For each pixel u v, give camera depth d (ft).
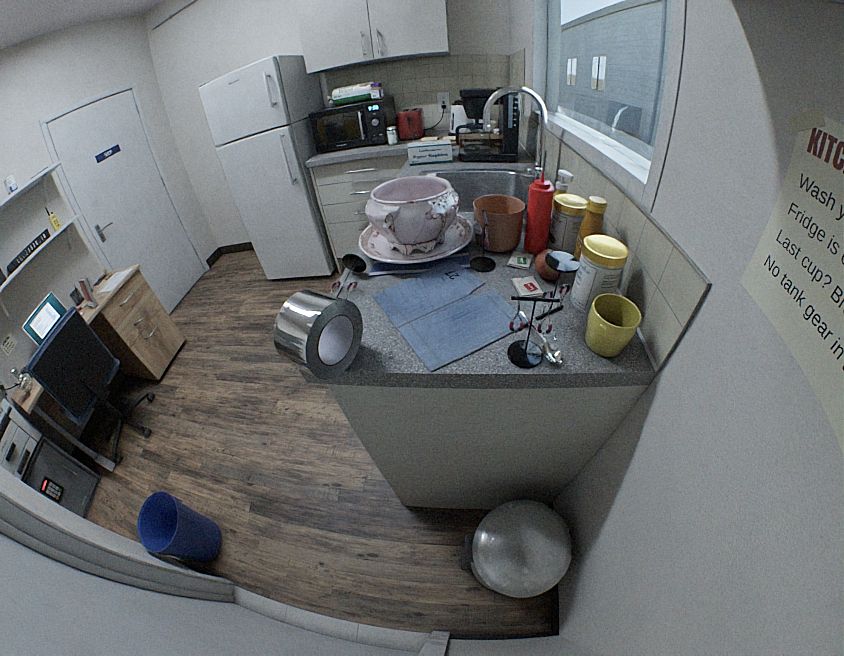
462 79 5.664
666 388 1.392
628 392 1.616
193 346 6.204
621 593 1.418
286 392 5.176
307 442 4.479
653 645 0.899
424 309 1.912
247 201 5.957
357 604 2.846
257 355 5.862
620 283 1.909
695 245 1.119
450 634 2.545
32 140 1.845
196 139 6.426
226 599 2.569
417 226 2.025
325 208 6.354
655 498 1.347
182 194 7.183
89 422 4.268
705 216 1.016
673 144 1.134
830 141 0.298
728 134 0.745
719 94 0.709
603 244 1.601
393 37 4.339
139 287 4.779
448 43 4.527
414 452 2.350
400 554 3.311
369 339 1.776
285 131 4.872
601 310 1.636
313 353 1.363
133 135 4.760
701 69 0.746
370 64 5.439
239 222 8.590
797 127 0.404
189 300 7.650
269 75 3.992
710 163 0.906
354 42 4.387
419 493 3.246
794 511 0.465
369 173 5.763
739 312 0.865
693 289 1.137
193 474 3.993
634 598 1.257
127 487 3.627
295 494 3.879
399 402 1.807
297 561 3.199
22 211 2.179
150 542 2.402
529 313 1.842
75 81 2.272
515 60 4.597
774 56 0.355
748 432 0.774
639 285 1.652
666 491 1.259
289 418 4.795
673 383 1.330
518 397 1.692
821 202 0.407
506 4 4.260
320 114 5.154
